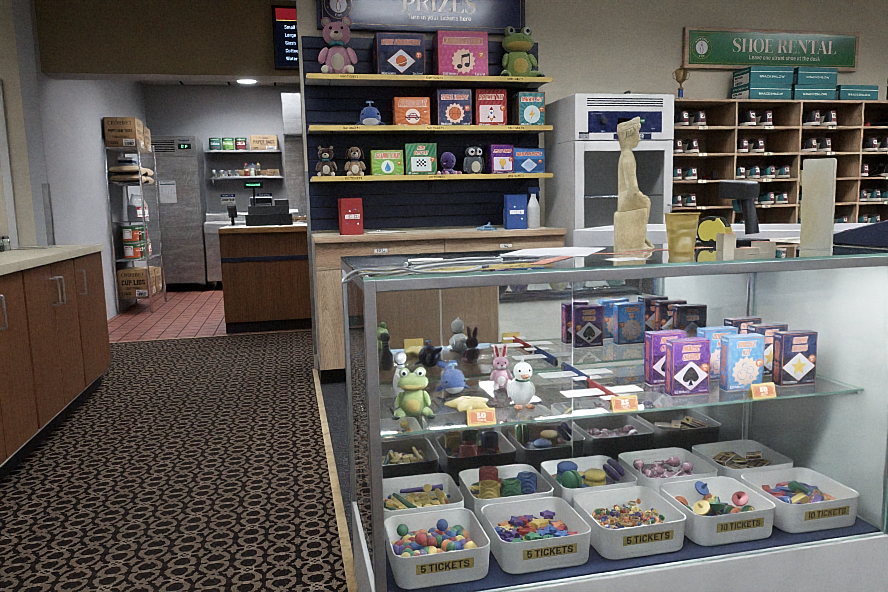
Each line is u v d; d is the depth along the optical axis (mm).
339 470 2860
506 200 4428
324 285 4112
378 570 1333
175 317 6999
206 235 9063
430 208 4655
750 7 4997
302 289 6083
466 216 4716
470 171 4494
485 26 4549
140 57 5526
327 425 3445
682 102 4671
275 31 5672
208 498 2616
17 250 3736
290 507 2520
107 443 3261
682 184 5050
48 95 5518
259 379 4401
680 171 4687
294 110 8918
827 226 1622
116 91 7820
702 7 4917
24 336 2970
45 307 3242
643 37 4849
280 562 2133
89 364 3887
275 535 2309
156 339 5833
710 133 4994
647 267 1376
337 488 2676
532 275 1324
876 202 5039
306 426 3441
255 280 5986
